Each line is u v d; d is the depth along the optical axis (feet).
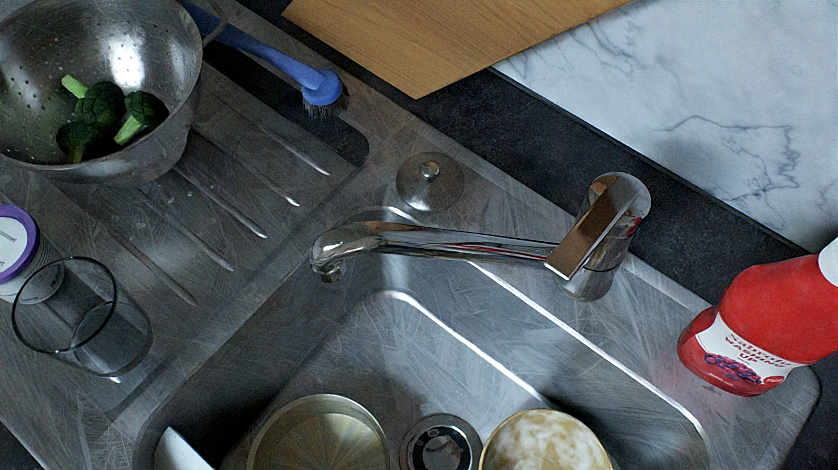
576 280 1.852
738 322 1.510
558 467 2.244
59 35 2.158
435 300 2.431
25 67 2.120
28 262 1.832
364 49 2.266
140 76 2.276
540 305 1.943
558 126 2.247
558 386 2.235
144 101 2.085
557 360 2.097
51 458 1.774
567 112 2.256
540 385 2.333
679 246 2.028
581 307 1.937
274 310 2.057
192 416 2.001
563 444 2.233
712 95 1.808
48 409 1.841
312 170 2.207
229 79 2.398
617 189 1.543
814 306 1.339
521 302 1.981
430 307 2.515
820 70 1.548
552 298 1.952
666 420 1.892
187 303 1.999
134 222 2.133
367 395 2.401
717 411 1.789
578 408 2.252
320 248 1.432
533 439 2.252
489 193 2.123
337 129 2.266
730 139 1.880
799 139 1.726
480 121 2.265
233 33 2.304
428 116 2.281
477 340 2.432
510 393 2.390
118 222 2.135
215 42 2.465
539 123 2.255
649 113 2.015
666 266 1.998
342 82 2.266
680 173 2.119
